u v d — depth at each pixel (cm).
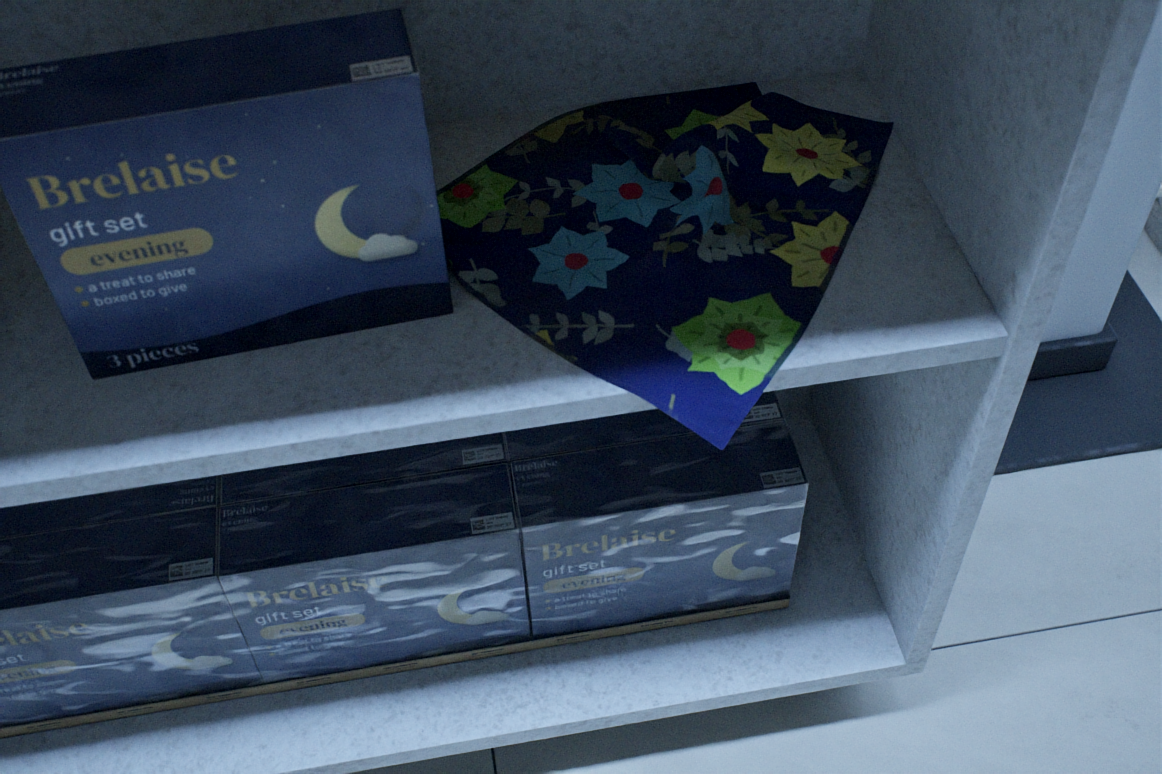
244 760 96.6
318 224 68.0
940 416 85.3
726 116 84.4
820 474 112.9
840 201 80.7
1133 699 108.8
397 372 72.3
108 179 62.9
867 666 100.4
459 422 70.2
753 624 103.1
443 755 98.3
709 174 79.2
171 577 87.5
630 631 102.2
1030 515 121.6
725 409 70.8
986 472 82.2
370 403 70.8
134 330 70.5
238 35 65.3
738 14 85.3
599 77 87.1
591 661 101.3
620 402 71.4
